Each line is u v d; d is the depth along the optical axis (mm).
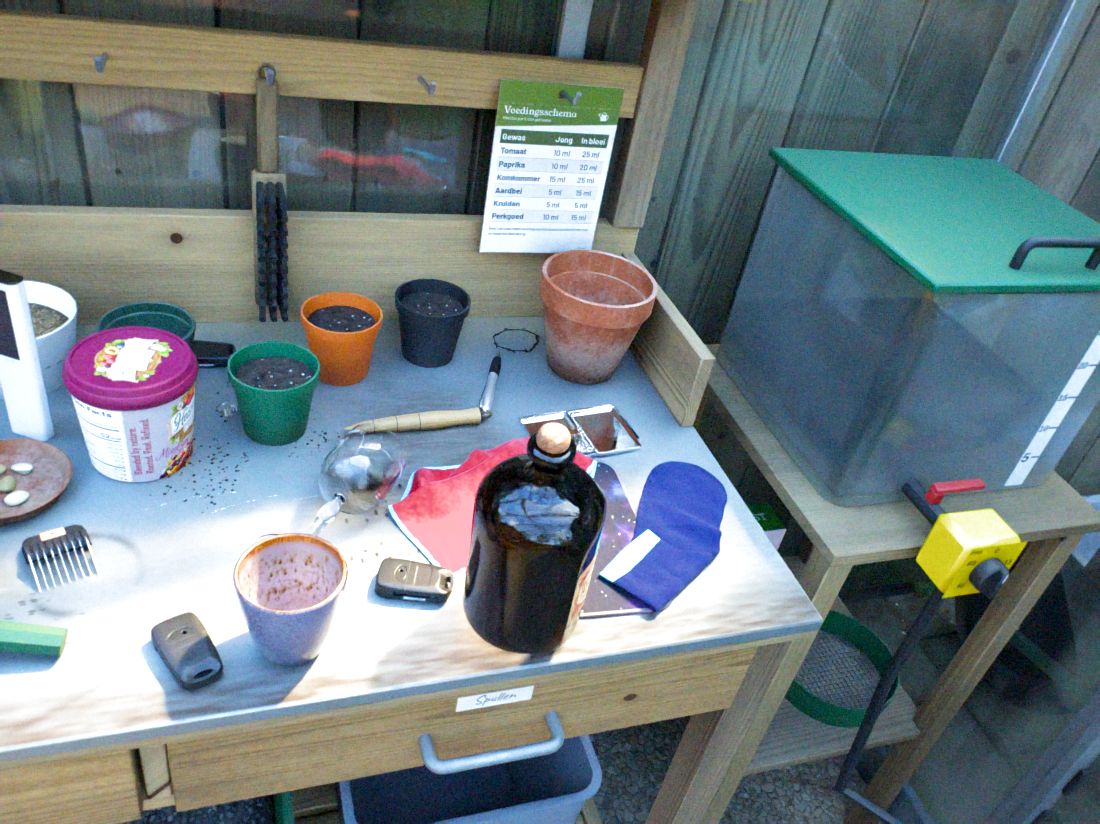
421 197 1169
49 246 980
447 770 786
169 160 1046
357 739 781
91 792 715
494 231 1104
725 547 929
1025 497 1178
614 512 938
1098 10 1313
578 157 1078
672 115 1206
